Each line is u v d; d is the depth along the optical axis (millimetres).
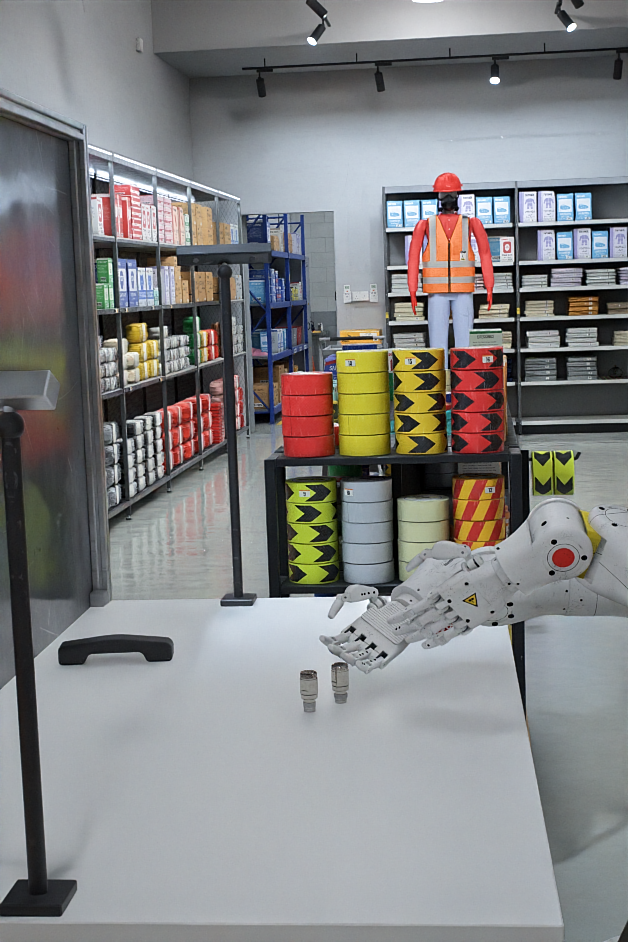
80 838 1540
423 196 13365
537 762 4187
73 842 1529
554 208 12835
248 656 2280
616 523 1852
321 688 2083
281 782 1692
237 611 2603
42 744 1868
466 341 11187
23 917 1348
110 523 8853
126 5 11120
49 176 2476
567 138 13183
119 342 8823
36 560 2344
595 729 4474
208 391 13859
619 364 13357
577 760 4192
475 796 1624
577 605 2119
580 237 12846
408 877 1408
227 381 2616
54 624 2441
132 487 9080
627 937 1959
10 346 2231
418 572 2095
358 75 13323
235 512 2645
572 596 2113
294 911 1340
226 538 8168
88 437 2671
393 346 13572
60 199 2544
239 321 13544
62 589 2497
